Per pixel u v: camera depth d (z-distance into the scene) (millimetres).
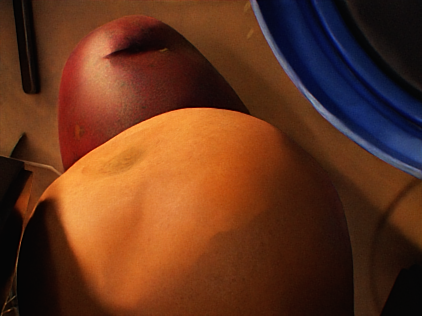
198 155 150
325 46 271
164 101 253
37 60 362
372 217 286
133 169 154
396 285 163
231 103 264
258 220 141
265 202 143
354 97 263
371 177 284
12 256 162
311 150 295
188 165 149
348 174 289
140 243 143
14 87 373
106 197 149
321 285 147
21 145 378
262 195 144
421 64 263
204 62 275
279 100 299
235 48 305
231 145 151
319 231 148
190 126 158
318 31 272
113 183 152
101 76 263
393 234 283
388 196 282
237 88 308
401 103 259
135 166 156
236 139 152
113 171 159
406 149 253
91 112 262
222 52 308
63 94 278
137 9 327
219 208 141
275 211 143
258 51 300
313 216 148
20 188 152
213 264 138
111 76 261
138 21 272
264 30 258
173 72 259
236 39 304
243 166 147
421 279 157
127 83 258
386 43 268
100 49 268
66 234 149
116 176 154
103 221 146
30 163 373
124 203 147
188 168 148
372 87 264
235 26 303
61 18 350
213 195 142
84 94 266
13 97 375
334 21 269
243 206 142
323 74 265
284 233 142
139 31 269
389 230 284
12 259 163
